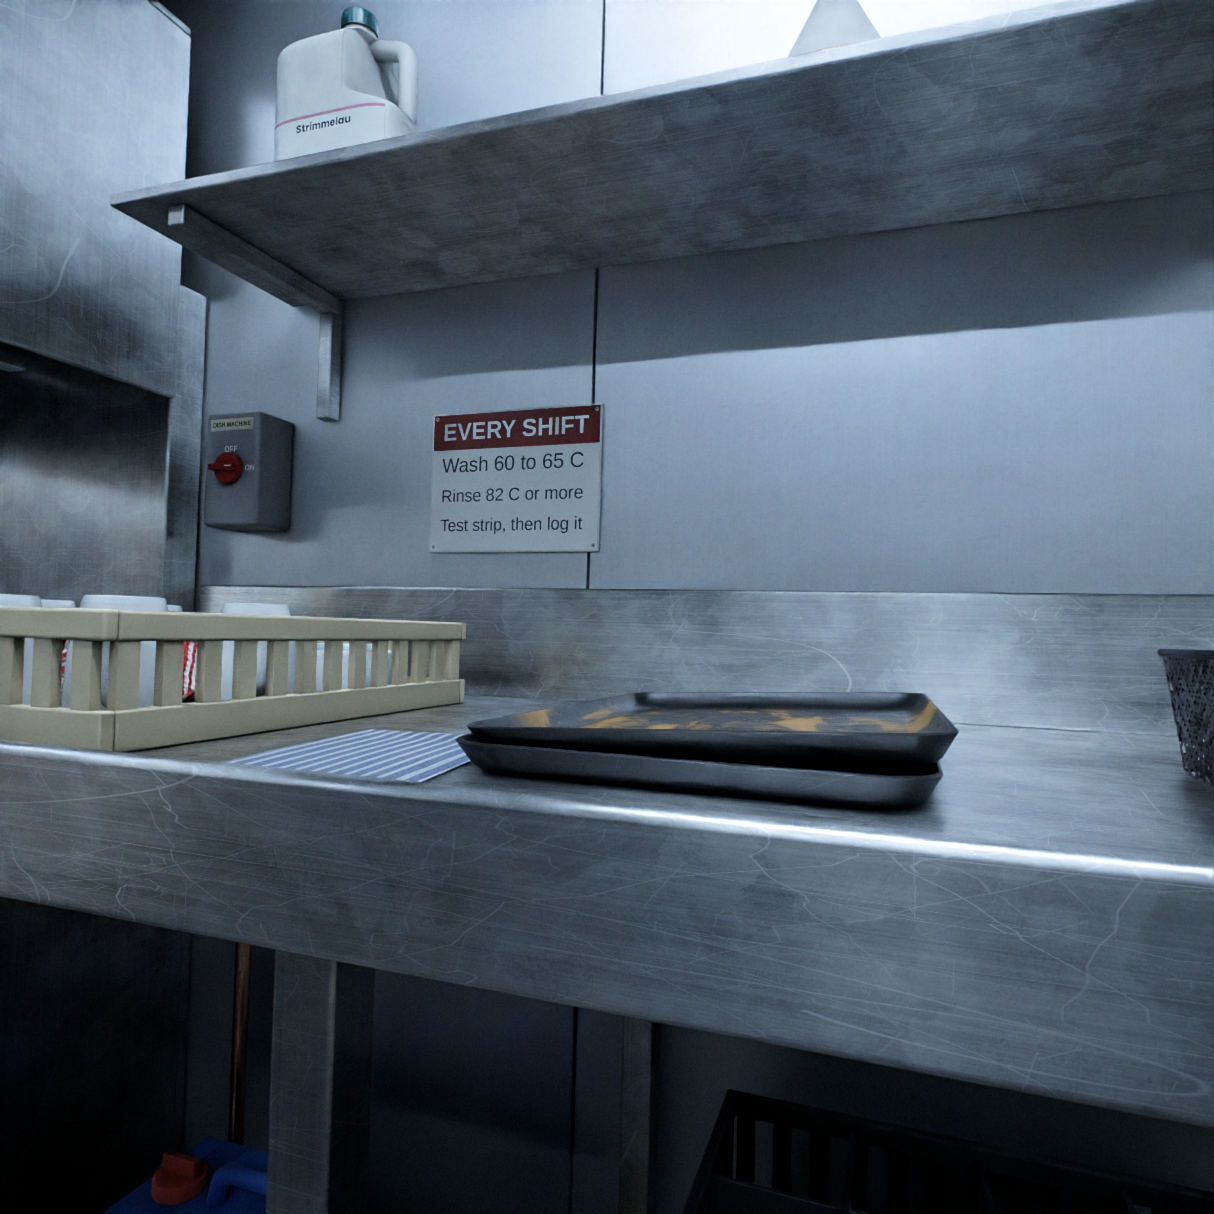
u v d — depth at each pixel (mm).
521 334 1152
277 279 1120
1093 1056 272
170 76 1245
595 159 857
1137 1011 268
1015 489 936
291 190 935
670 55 1093
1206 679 528
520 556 1140
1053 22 650
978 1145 799
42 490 1360
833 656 979
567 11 1146
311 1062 418
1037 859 280
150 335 1220
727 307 1055
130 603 659
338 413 1244
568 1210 1083
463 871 352
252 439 1209
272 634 706
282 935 382
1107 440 907
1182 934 265
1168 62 691
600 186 909
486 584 1156
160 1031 1252
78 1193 1129
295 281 1151
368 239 1049
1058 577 918
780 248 1035
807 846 305
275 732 703
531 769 510
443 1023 1154
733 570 1040
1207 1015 262
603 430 1106
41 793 436
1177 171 850
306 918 377
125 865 415
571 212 967
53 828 433
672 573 1067
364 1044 441
